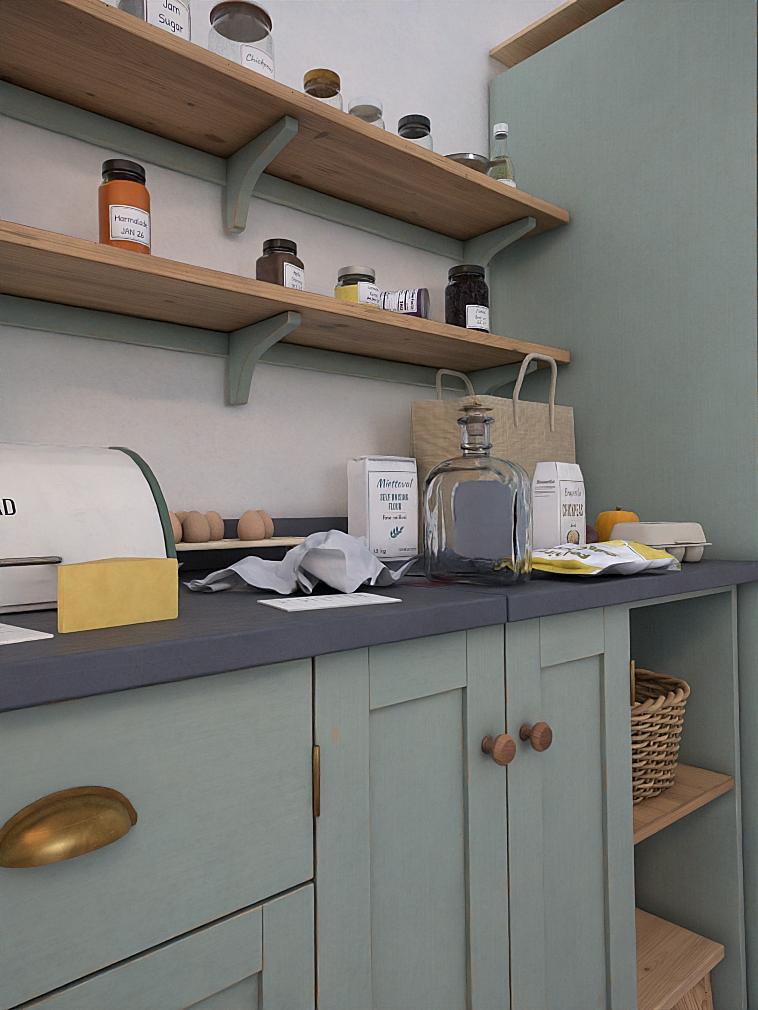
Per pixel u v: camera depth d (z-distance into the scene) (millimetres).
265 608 741
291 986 658
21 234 858
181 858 590
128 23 947
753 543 1312
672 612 1392
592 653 978
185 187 1251
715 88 1363
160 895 578
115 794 554
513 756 817
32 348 1087
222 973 614
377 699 728
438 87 1661
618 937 1008
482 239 1634
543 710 919
